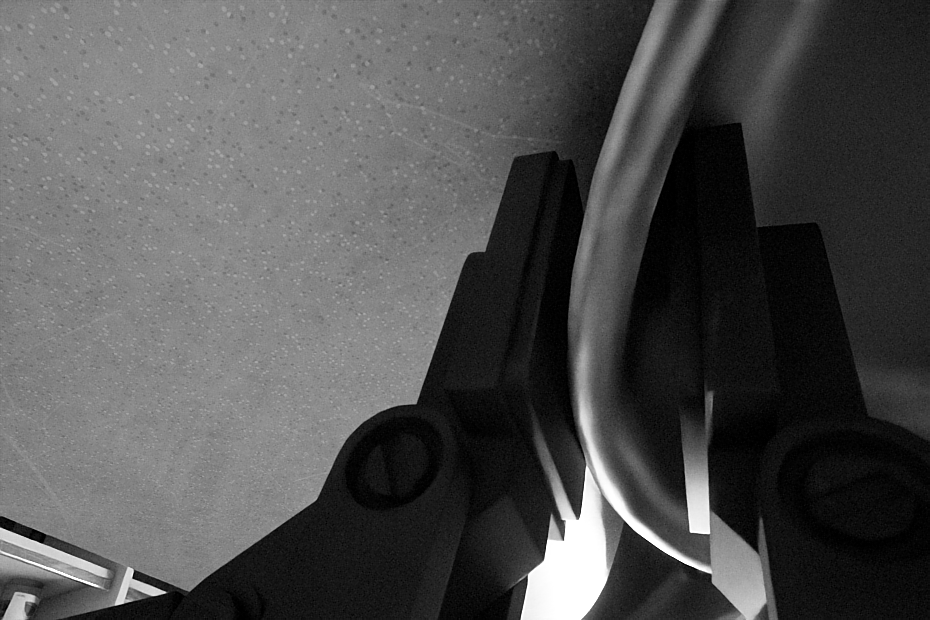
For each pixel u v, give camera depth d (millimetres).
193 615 52
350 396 126
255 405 126
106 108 77
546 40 74
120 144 81
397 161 85
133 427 130
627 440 74
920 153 84
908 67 74
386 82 77
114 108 77
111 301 102
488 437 56
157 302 103
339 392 125
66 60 72
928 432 128
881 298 106
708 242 53
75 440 132
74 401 122
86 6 68
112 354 112
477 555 54
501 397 51
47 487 147
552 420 59
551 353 60
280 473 148
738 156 61
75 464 140
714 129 65
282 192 88
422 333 112
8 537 1094
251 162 84
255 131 81
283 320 108
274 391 123
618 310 55
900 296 106
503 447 55
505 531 55
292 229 93
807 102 77
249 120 79
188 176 85
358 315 108
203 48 72
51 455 136
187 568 188
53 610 1274
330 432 136
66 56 72
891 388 124
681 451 97
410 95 78
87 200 87
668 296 86
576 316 53
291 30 71
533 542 59
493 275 60
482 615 61
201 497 155
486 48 74
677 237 57
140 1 68
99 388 119
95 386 119
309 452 141
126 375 117
